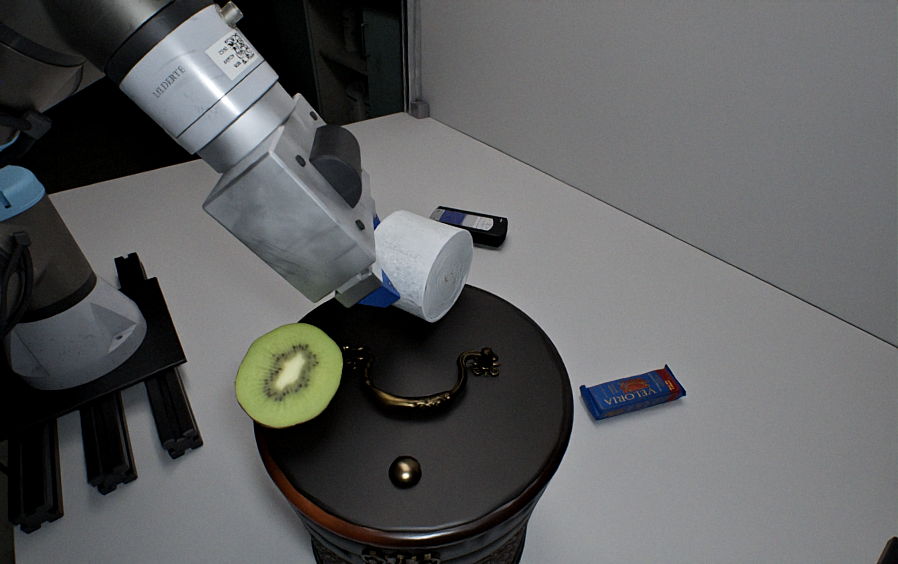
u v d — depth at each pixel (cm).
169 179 90.0
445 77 109.0
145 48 18.4
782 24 53.2
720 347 55.4
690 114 65.8
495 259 69.5
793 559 36.5
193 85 19.5
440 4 100.7
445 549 21.3
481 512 21.1
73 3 17.1
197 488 40.8
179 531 37.8
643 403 47.0
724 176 65.1
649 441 45.1
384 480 22.3
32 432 41.6
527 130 93.6
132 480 40.9
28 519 36.3
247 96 20.6
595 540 37.7
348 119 287.2
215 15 19.9
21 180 37.6
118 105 342.5
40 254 38.6
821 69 51.8
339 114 283.9
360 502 21.4
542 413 25.5
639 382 48.1
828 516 39.2
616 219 79.5
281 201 20.1
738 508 39.9
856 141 51.6
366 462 23.0
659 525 38.7
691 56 62.8
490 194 86.2
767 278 65.5
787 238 61.4
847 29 48.6
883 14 45.6
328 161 22.4
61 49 19.2
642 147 74.0
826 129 53.5
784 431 46.1
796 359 53.9
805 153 56.2
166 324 52.4
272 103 21.8
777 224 61.8
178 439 41.9
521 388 26.8
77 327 43.6
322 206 20.6
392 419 25.1
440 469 22.8
